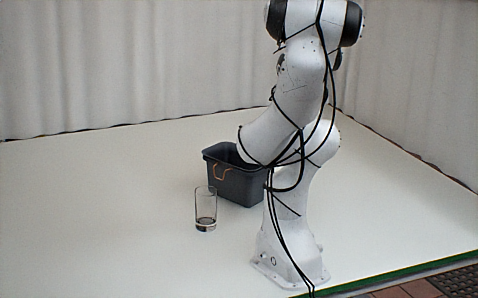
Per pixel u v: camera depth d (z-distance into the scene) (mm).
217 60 2796
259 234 1809
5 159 2404
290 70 1518
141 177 2296
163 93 2751
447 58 2293
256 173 2049
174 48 2691
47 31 2473
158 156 2453
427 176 2348
